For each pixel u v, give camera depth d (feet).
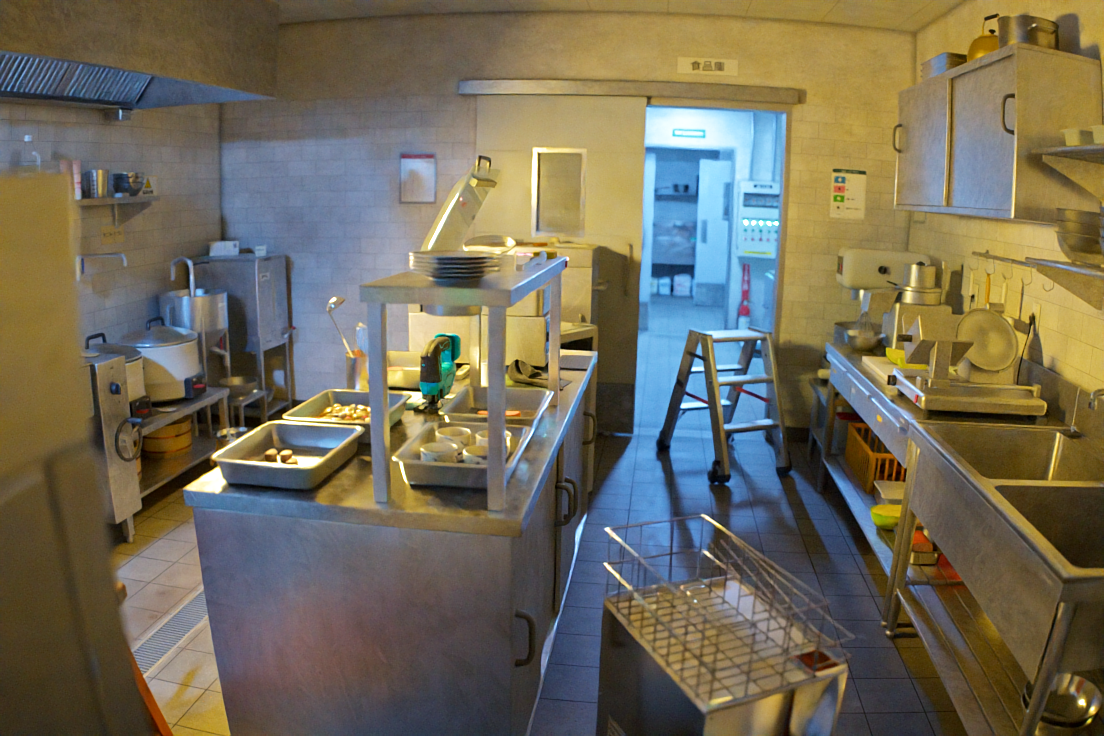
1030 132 7.548
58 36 7.221
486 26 15.303
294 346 17.347
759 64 14.879
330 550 5.437
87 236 12.387
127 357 11.209
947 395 8.577
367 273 16.773
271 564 5.526
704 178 35.958
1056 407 8.667
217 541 5.541
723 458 13.875
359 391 7.557
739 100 14.956
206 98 12.720
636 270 15.946
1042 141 7.550
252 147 16.411
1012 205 7.791
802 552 11.255
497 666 5.499
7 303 1.301
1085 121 7.414
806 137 15.104
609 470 14.628
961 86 9.357
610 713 5.205
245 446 6.007
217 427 16.108
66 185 1.438
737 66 14.929
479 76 15.560
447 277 5.339
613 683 5.129
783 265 15.740
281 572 5.531
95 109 12.116
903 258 13.179
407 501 5.461
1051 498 6.377
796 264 15.712
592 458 13.320
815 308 15.868
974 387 8.727
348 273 16.821
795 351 16.118
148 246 14.244
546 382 8.918
